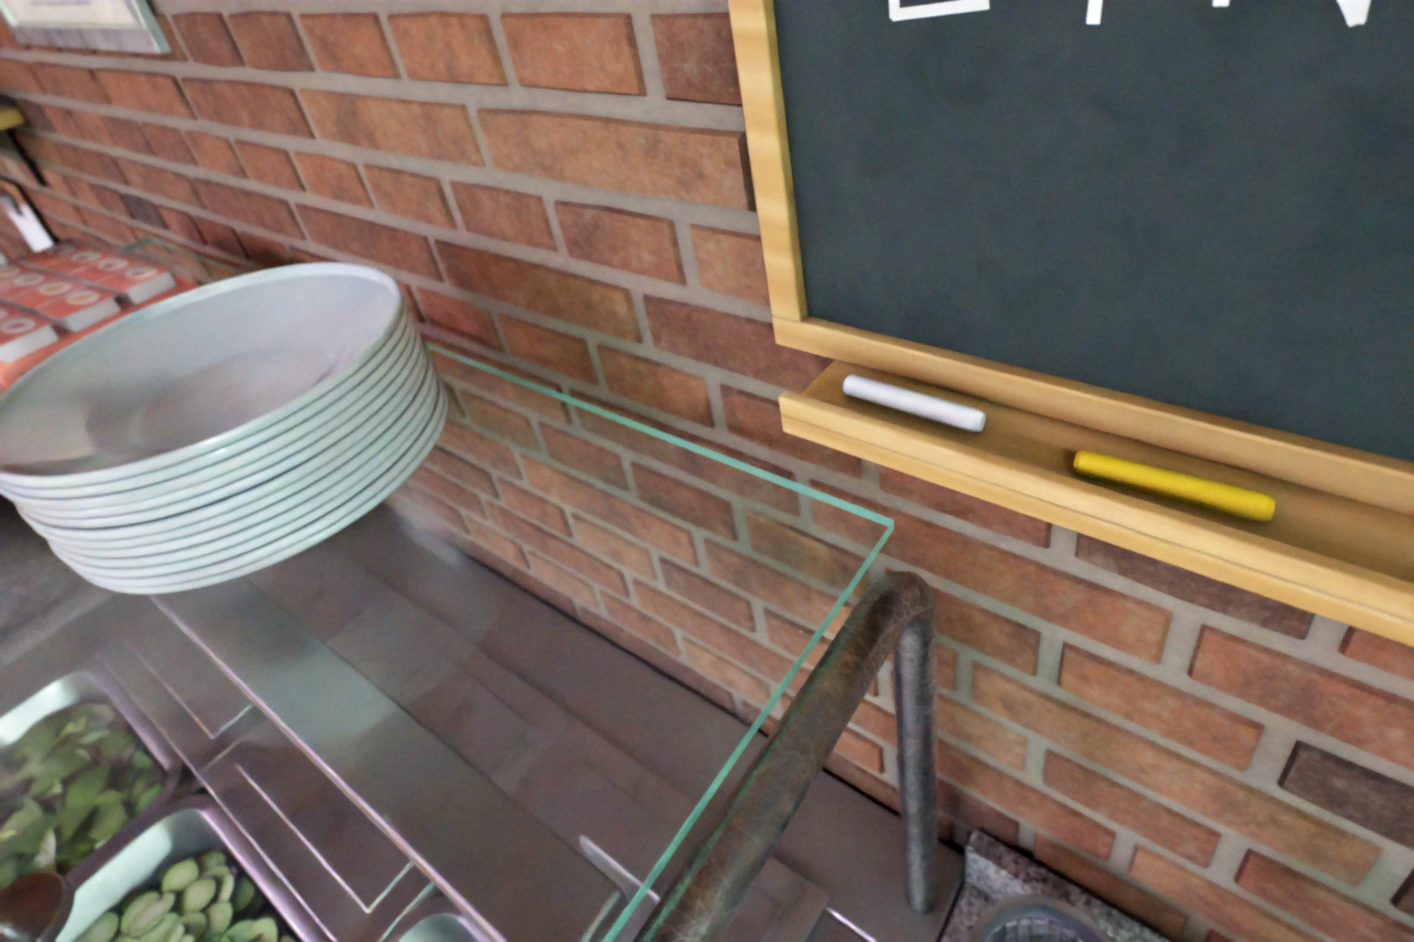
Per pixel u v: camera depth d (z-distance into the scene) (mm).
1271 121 265
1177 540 301
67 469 397
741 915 668
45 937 303
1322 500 312
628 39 427
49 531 394
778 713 784
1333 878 459
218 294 546
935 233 365
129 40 793
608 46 437
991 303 367
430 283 726
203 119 830
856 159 368
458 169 598
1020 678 530
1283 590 285
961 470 347
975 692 561
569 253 565
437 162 610
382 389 449
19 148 1324
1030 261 344
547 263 596
